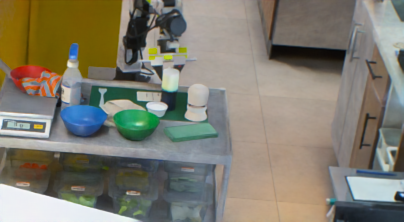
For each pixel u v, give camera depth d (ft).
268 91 20.344
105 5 17.898
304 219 16.378
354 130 16.245
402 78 13.671
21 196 11.507
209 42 22.298
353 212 12.174
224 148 12.135
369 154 15.119
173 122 12.637
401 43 14.643
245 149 18.260
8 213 11.196
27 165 13.661
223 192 12.121
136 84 13.450
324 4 21.006
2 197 11.469
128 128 11.961
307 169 17.757
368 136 15.277
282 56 21.849
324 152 18.310
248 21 23.449
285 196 16.952
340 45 21.409
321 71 21.290
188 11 23.792
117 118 12.282
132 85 13.456
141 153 11.945
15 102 12.467
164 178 13.717
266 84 20.617
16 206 11.324
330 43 21.404
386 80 14.490
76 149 11.982
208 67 21.179
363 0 16.118
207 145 12.177
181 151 11.914
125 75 14.055
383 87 14.627
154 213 12.965
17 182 12.751
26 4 17.207
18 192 11.576
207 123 12.531
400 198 11.438
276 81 20.762
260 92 20.287
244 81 20.686
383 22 15.417
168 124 12.585
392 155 14.192
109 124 12.422
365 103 15.651
